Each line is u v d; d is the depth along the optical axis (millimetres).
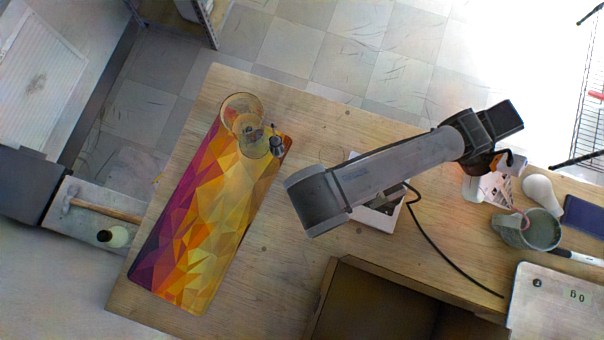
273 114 902
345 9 2001
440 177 869
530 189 820
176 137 1824
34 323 623
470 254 828
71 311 732
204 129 892
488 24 1987
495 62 1934
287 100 911
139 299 800
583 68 1931
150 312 794
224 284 809
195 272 811
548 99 1888
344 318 791
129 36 1897
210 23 1738
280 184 862
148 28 1964
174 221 837
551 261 826
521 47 1956
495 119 582
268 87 919
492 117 584
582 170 1802
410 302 799
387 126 897
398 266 821
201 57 1927
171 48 1937
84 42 1612
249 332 787
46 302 733
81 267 1097
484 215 849
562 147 1829
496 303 804
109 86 1870
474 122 546
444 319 758
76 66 1531
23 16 1224
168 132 1830
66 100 1534
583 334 763
